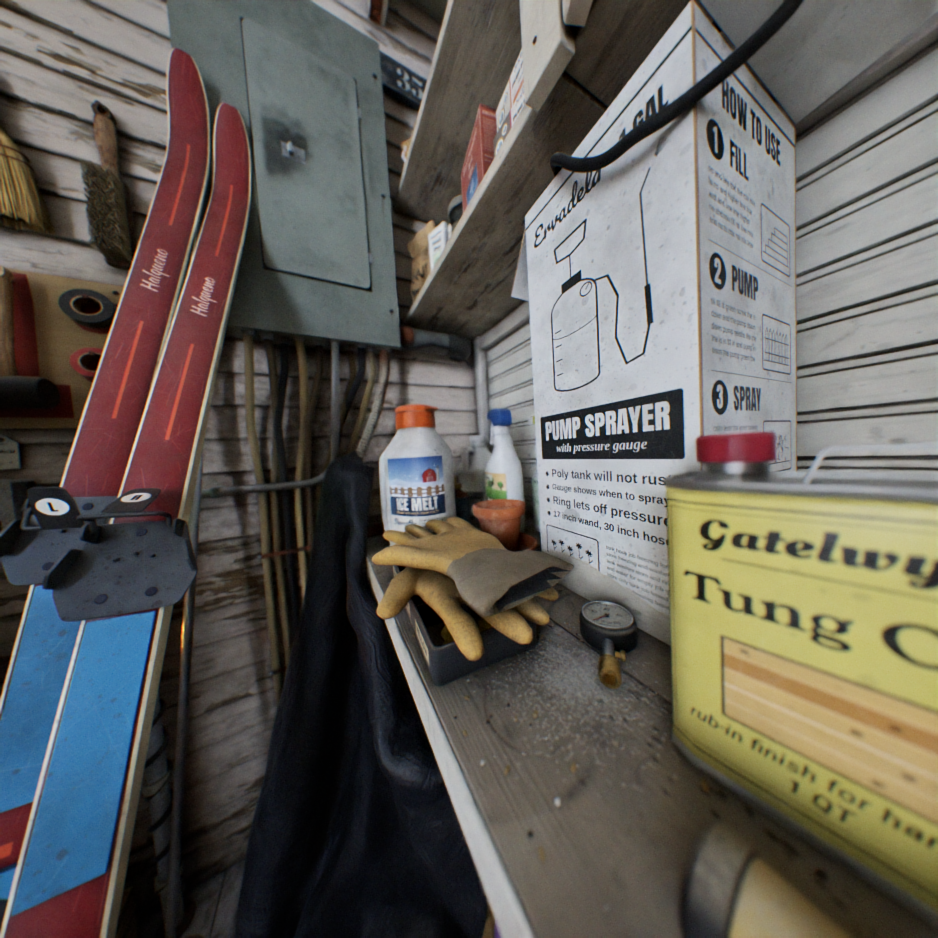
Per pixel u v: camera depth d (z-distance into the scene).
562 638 0.265
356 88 0.645
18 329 0.475
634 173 0.244
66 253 0.510
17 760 0.241
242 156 0.542
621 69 0.273
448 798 0.388
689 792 0.144
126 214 0.529
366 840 0.522
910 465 0.262
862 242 0.276
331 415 0.652
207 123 0.516
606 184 0.268
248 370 0.588
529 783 0.152
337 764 0.592
